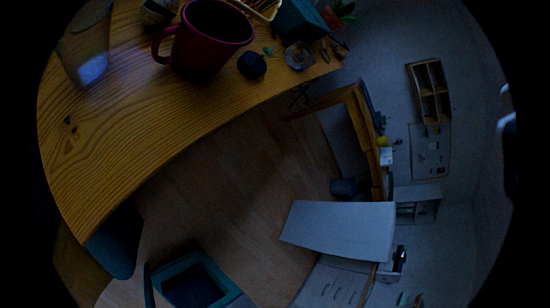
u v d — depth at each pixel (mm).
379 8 655
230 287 354
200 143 858
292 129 1487
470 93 434
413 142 1216
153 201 618
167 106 138
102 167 81
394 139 1372
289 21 264
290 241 1046
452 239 738
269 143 1251
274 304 1011
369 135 1017
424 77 779
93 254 86
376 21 774
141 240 515
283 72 292
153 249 549
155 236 580
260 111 1228
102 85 76
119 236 179
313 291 1121
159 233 601
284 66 299
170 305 471
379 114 1111
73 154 52
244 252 942
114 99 91
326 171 1863
